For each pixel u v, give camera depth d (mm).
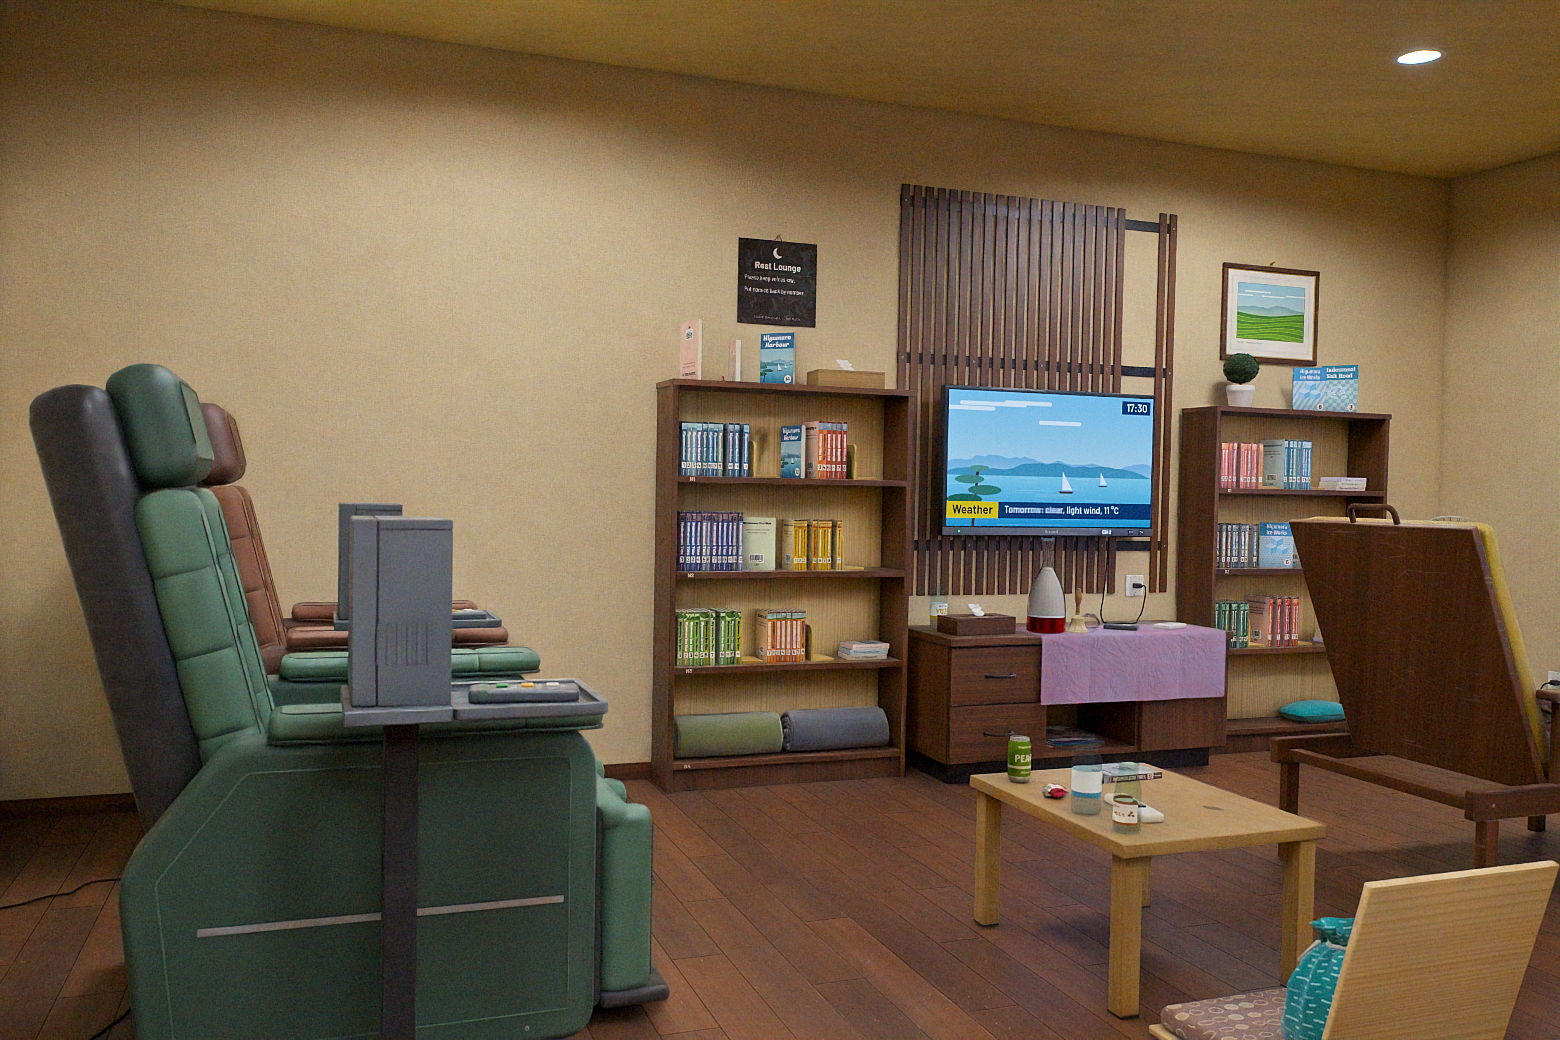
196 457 2124
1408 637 3197
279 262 3837
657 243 4247
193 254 3754
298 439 3874
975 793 4181
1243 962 2710
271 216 3825
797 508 4429
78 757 3695
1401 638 3221
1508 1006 2060
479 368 4057
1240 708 5139
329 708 2044
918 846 3546
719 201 4318
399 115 3943
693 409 4283
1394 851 3588
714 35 3884
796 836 3624
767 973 2598
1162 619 5022
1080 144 4811
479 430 4064
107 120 3662
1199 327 5034
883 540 4529
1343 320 5289
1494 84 4201
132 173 3689
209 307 3774
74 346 3653
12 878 3114
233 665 2073
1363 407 5344
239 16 3774
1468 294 5375
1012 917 2969
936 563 4650
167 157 3720
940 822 3807
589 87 4148
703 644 4153
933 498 4636
